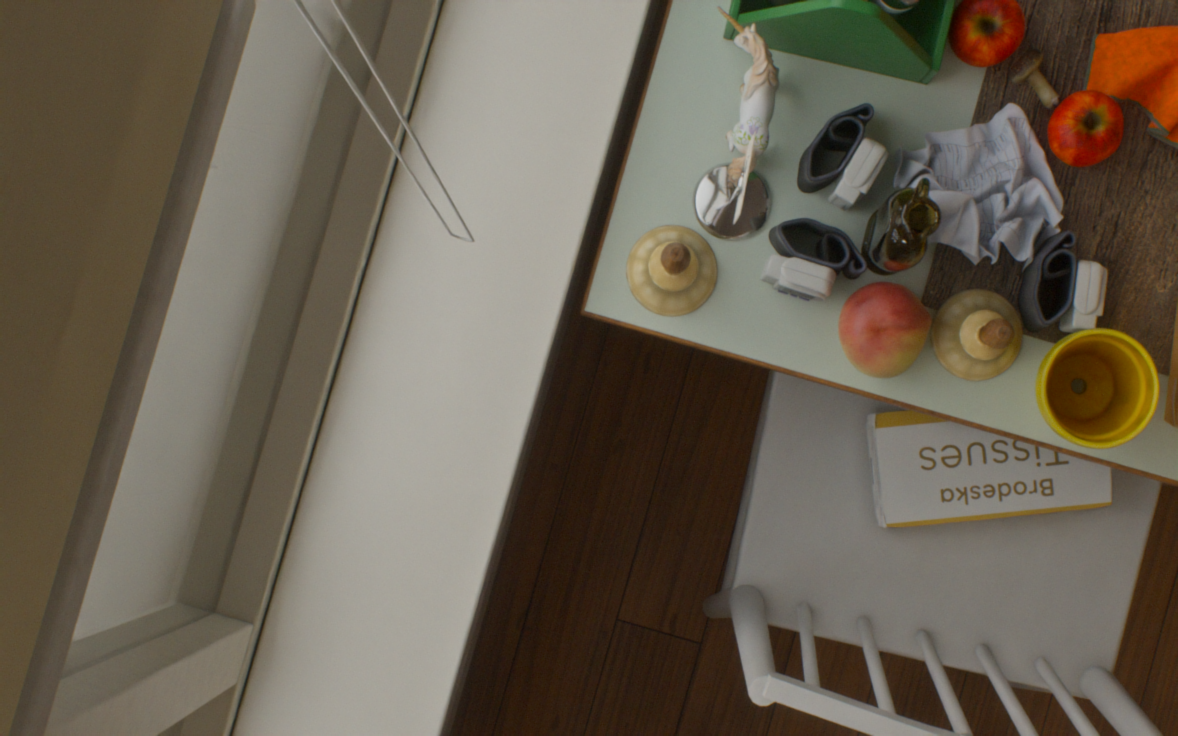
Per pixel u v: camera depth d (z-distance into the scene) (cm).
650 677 275.7
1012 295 202.3
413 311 199.9
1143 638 275.8
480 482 199.4
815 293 196.3
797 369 202.4
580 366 277.0
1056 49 203.1
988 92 202.9
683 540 276.3
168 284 86.5
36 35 63.4
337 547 199.2
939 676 212.9
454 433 199.6
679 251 186.8
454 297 199.9
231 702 195.6
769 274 196.4
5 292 67.6
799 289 196.3
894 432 224.1
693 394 276.9
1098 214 202.6
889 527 224.0
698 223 202.8
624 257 202.7
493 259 200.1
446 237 200.1
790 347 202.5
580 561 276.2
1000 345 187.9
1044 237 202.3
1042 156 201.0
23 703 85.1
